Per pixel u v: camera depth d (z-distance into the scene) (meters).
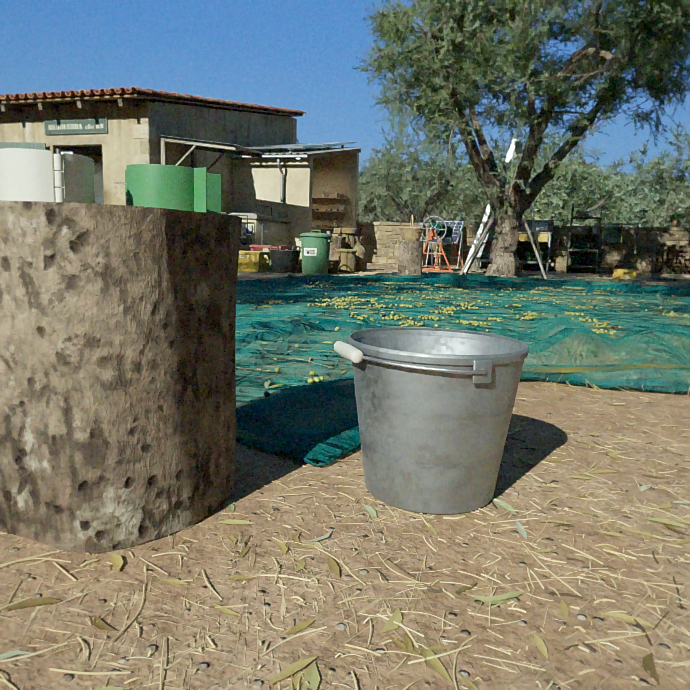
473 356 0.851
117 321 0.759
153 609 0.669
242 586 0.718
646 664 0.609
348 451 1.167
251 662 0.591
